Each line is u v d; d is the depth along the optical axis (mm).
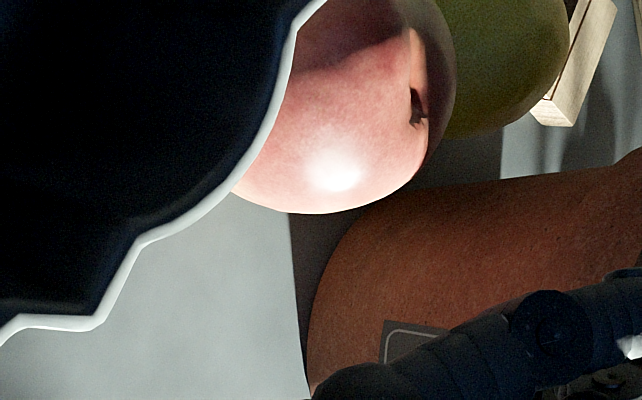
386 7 380
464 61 446
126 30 347
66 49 357
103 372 416
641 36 612
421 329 429
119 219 298
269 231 460
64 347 405
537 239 411
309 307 476
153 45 342
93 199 309
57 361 404
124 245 296
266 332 462
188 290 437
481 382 200
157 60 340
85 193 313
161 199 308
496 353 203
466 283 422
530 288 401
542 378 205
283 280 466
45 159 333
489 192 453
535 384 206
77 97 349
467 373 200
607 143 596
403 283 443
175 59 337
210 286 444
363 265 462
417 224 458
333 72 374
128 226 297
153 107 335
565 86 545
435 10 406
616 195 395
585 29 552
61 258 301
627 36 601
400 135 390
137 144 329
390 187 403
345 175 388
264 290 460
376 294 451
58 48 358
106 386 417
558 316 208
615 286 216
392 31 380
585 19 551
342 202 399
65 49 357
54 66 357
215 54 331
